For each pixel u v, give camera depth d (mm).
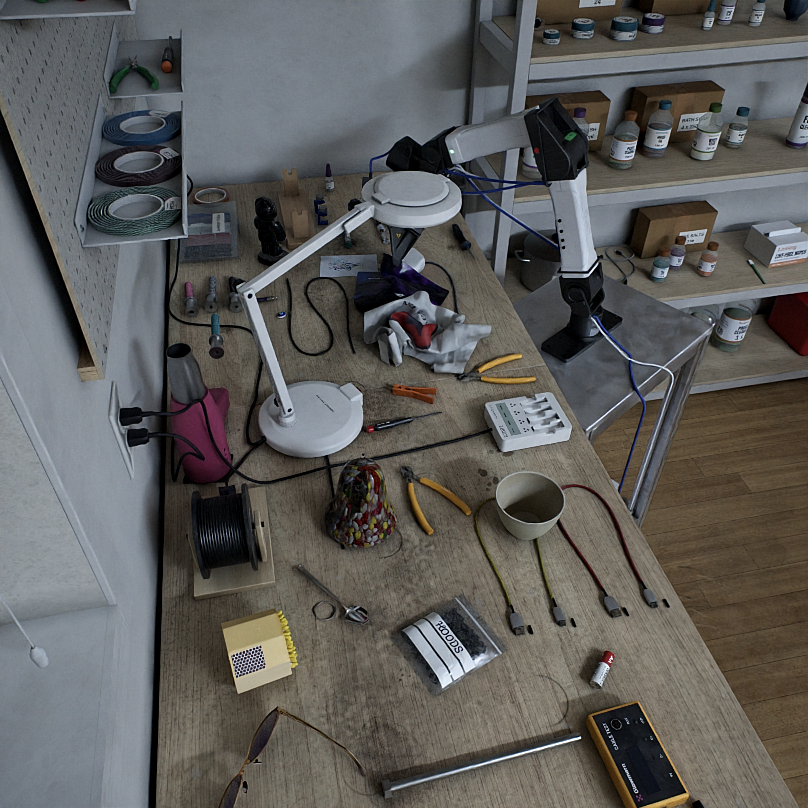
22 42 694
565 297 1476
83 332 770
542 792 845
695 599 1955
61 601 768
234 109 1835
